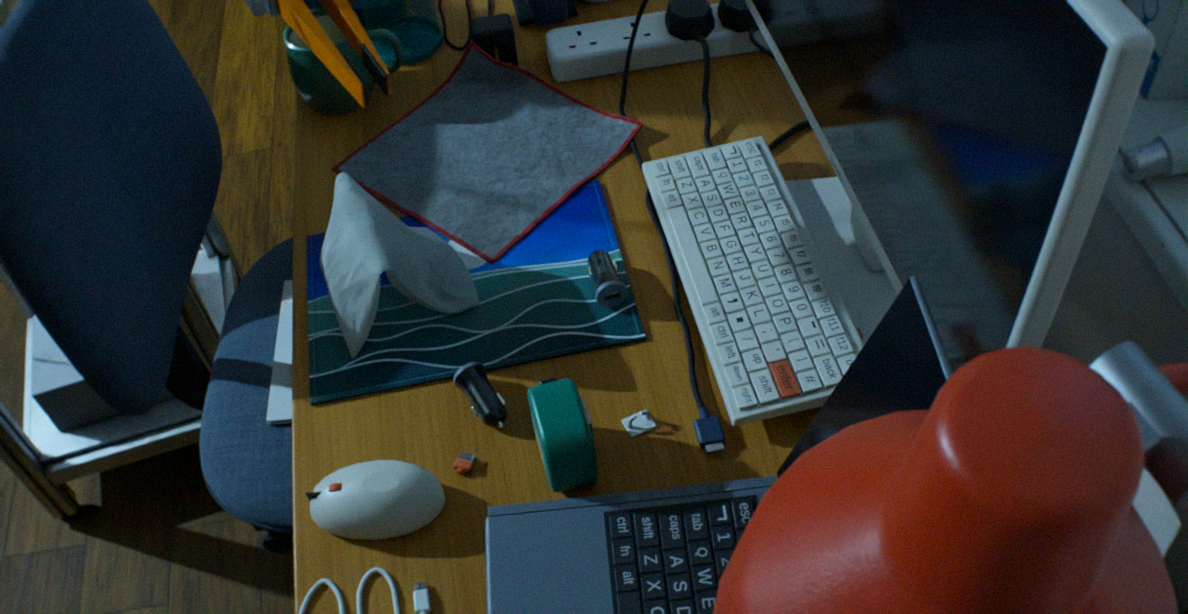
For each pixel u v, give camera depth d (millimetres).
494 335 862
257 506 1095
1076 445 193
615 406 812
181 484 1658
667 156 998
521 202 960
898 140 666
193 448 1705
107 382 915
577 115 1044
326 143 1046
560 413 731
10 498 1655
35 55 883
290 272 1307
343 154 1033
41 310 846
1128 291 696
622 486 764
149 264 1047
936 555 210
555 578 702
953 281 621
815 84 813
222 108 2318
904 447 253
